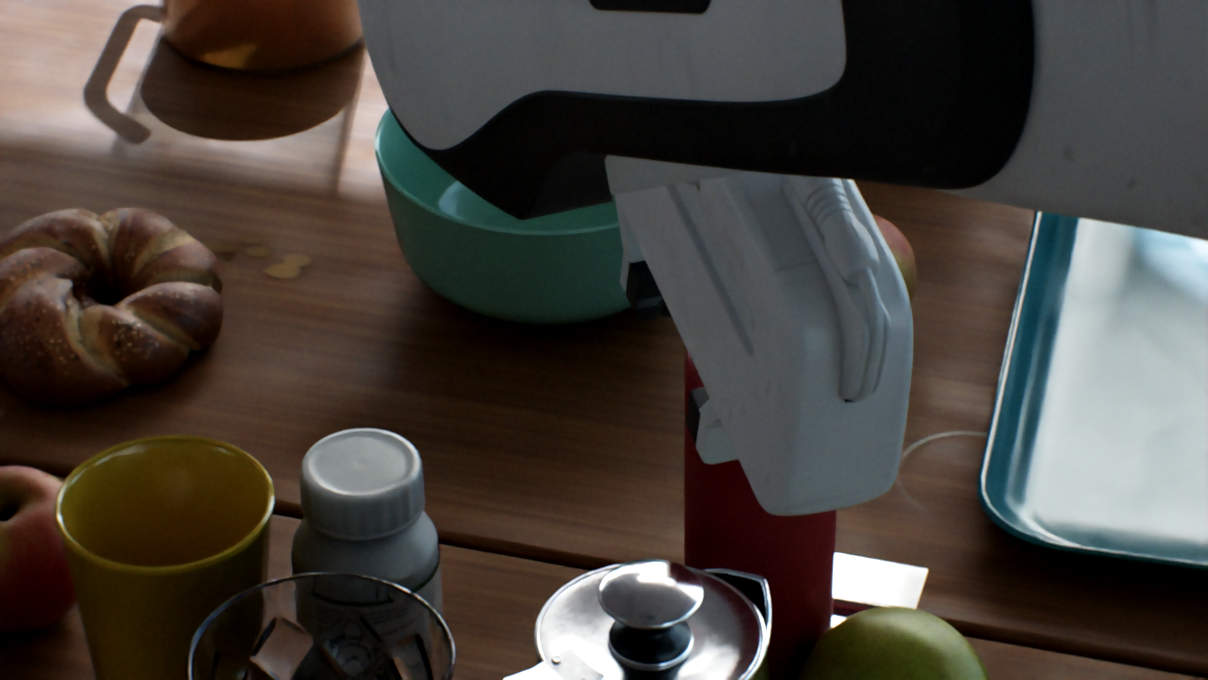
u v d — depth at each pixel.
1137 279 1.449
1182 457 1.347
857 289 0.848
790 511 0.889
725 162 0.620
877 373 0.852
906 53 0.555
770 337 0.864
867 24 0.561
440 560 1.215
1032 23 0.542
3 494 1.249
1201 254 1.465
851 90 0.570
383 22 0.720
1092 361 1.400
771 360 0.867
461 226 1.365
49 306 1.376
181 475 1.213
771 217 0.871
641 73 0.636
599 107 0.656
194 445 1.206
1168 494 1.328
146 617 1.162
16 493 1.249
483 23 0.687
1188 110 0.528
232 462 1.202
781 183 0.877
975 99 0.549
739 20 0.597
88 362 1.369
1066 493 1.328
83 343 1.375
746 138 0.607
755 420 0.888
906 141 0.563
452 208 1.473
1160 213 0.552
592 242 1.364
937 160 0.561
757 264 0.866
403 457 1.192
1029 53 0.543
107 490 1.204
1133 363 1.399
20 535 1.231
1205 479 1.336
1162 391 1.383
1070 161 0.551
